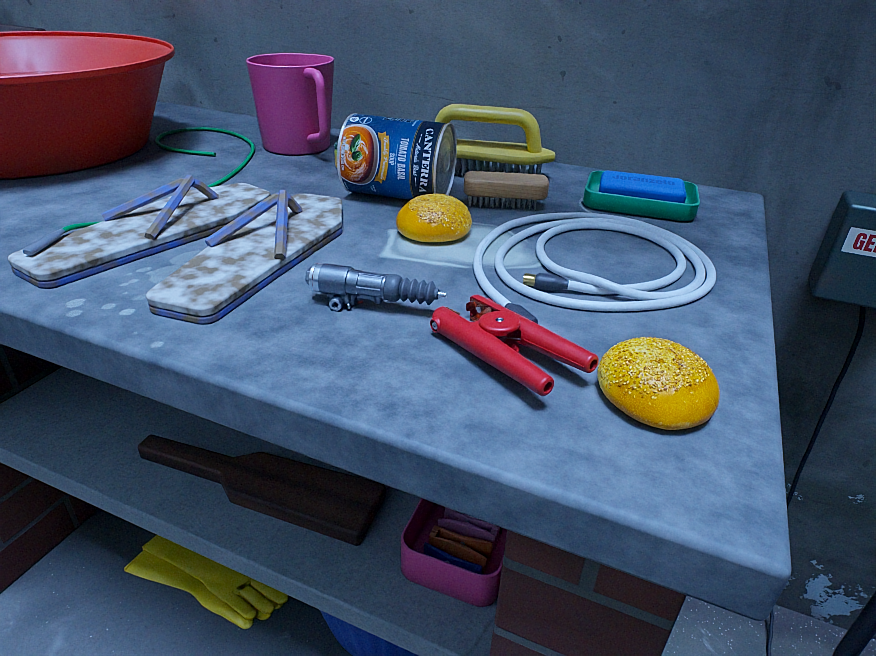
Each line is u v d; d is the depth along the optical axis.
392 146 0.636
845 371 0.783
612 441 0.360
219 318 0.460
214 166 0.773
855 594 0.987
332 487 0.790
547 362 0.427
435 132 0.632
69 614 1.007
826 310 0.791
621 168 0.809
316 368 0.412
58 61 0.904
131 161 0.779
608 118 0.785
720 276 0.552
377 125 0.647
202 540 0.746
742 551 0.297
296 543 0.745
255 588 1.047
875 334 0.781
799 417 0.878
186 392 0.419
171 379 0.419
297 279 0.520
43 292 0.488
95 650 0.957
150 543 1.111
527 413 0.379
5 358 0.941
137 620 1.002
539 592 0.432
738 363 0.434
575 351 0.395
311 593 0.695
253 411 0.398
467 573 0.653
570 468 0.340
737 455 0.353
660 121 0.762
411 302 0.466
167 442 0.851
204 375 0.404
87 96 0.680
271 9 0.903
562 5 0.743
